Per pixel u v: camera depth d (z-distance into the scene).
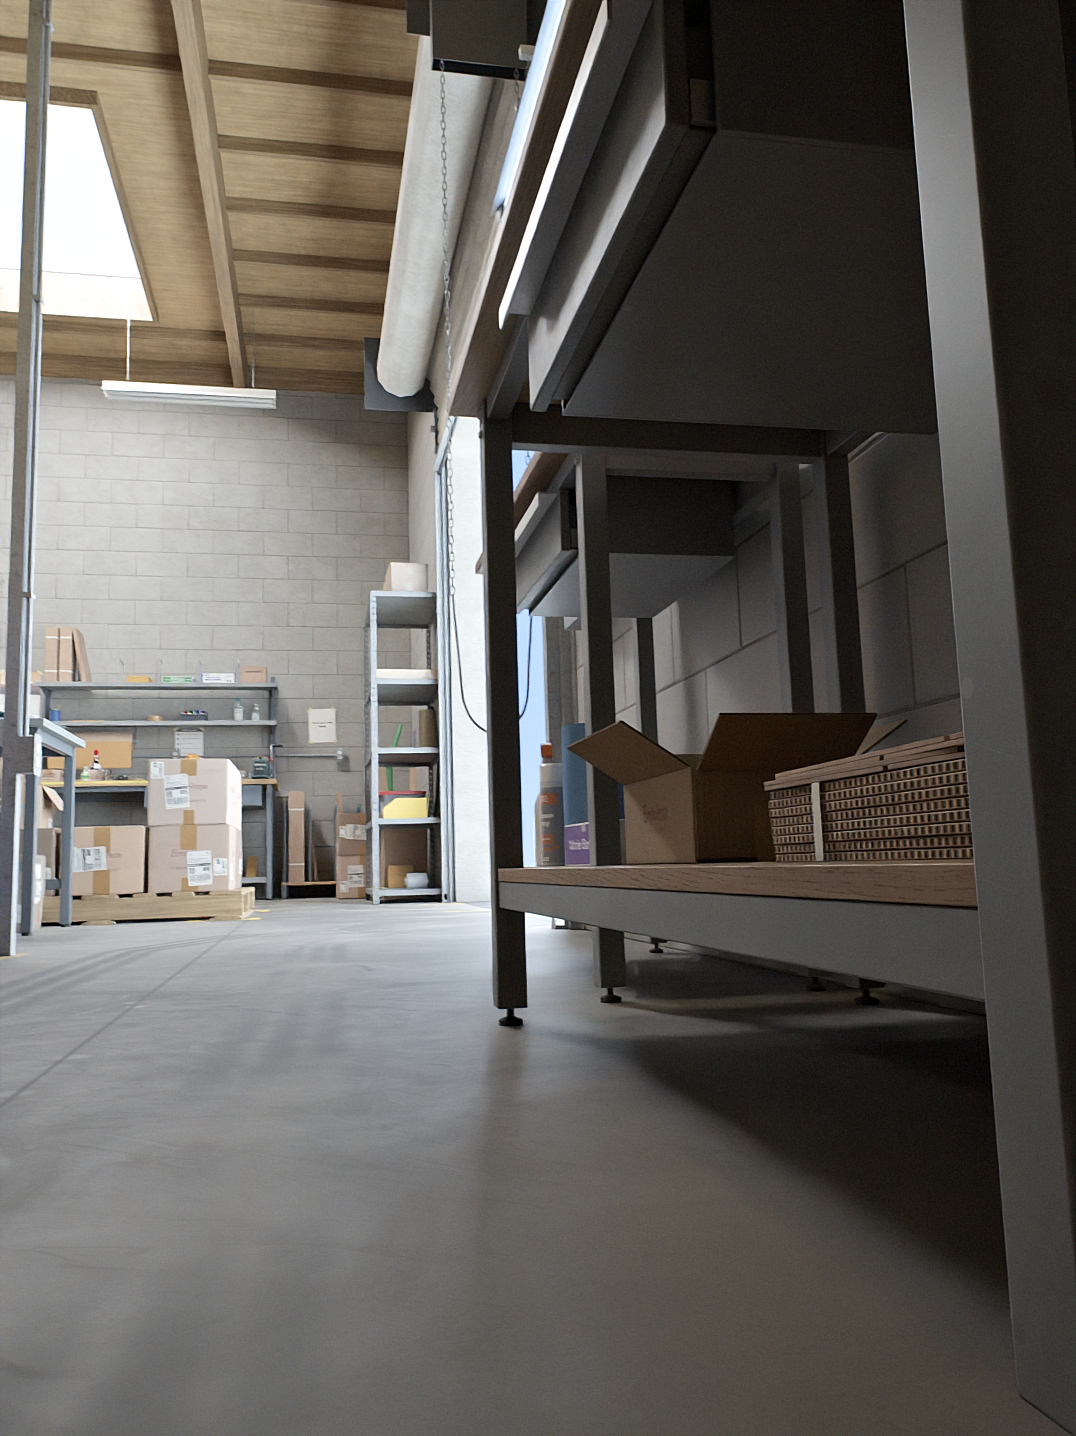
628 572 2.013
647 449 1.552
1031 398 0.377
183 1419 0.415
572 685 3.513
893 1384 0.426
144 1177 0.750
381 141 6.537
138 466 9.109
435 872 7.503
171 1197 0.701
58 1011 1.701
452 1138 0.832
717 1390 0.425
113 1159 0.800
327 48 5.785
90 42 5.694
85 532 8.952
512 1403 0.420
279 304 8.254
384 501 9.482
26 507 3.152
